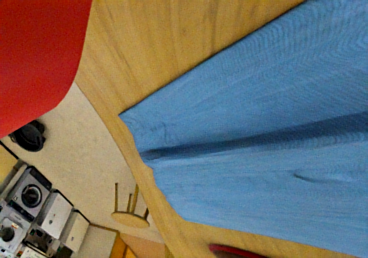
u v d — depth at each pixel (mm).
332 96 83
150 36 85
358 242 135
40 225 1955
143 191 215
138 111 125
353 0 68
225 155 98
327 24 71
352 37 73
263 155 96
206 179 134
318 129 85
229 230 177
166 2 77
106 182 1255
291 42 74
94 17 92
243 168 115
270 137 91
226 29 77
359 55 76
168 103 103
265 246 174
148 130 131
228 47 78
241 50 78
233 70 82
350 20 70
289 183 114
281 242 162
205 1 74
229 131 99
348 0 69
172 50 85
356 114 83
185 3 75
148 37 86
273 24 73
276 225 145
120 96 128
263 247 177
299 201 122
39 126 1122
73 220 2338
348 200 113
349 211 119
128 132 155
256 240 172
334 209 120
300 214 128
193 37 80
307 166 105
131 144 165
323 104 85
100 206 1745
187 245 255
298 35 73
